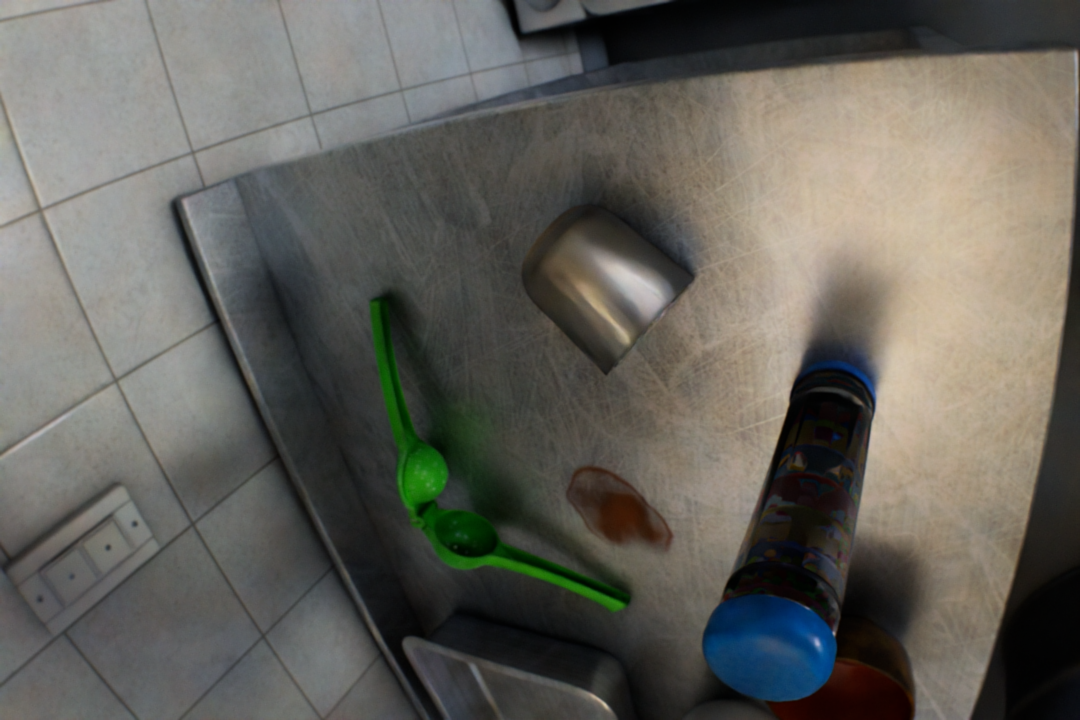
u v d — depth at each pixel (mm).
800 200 331
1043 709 1031
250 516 597
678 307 399
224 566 570
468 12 844
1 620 386
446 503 616
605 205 388
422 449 551
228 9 534
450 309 490
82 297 448
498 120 393
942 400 343
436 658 714
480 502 590
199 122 526
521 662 615
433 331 510
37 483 419
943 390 340
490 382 508
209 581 555
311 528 664
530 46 982
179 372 529
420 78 774
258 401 580
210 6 517
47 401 426
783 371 385
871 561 419
